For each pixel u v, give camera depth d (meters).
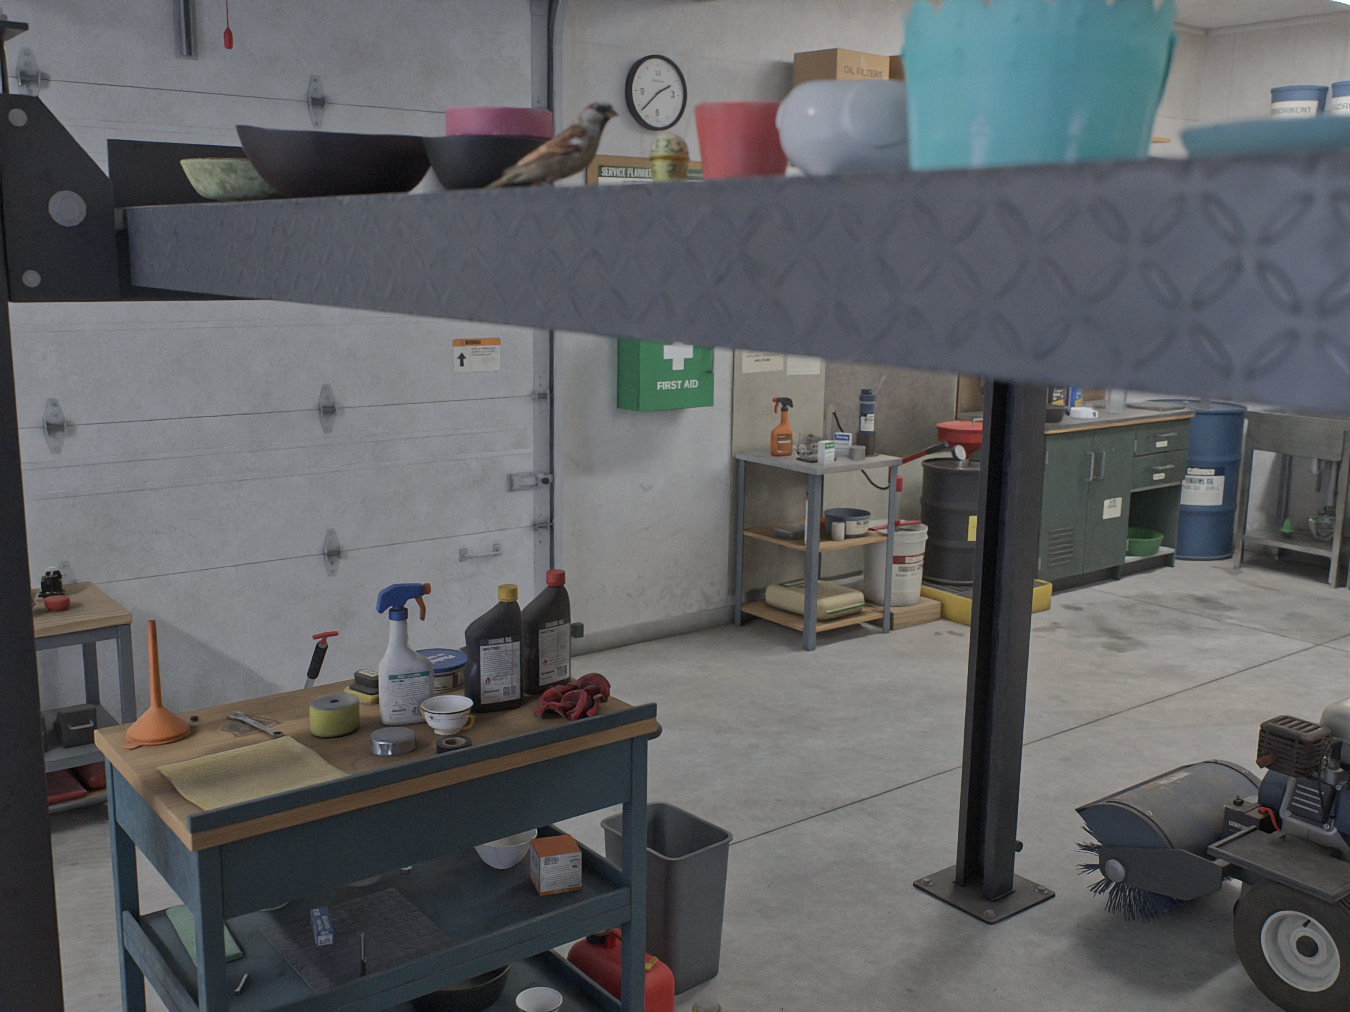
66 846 3.826
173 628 4.546
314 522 4.800
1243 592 6.935
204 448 4.511
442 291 1.211
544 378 5.298
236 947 2.380
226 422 4.543
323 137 1.564
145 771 2.229
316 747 2.347
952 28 0.907
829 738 4.768
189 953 2.369
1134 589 6.962
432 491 5.075
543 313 1.079
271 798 2.067
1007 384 3.457
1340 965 2.955
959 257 0.733
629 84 5.353
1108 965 3.275
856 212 0.791
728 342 0.897
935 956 3.304
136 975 2.491
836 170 1.158
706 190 0.899
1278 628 6.273
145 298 2.002
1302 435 7.062
